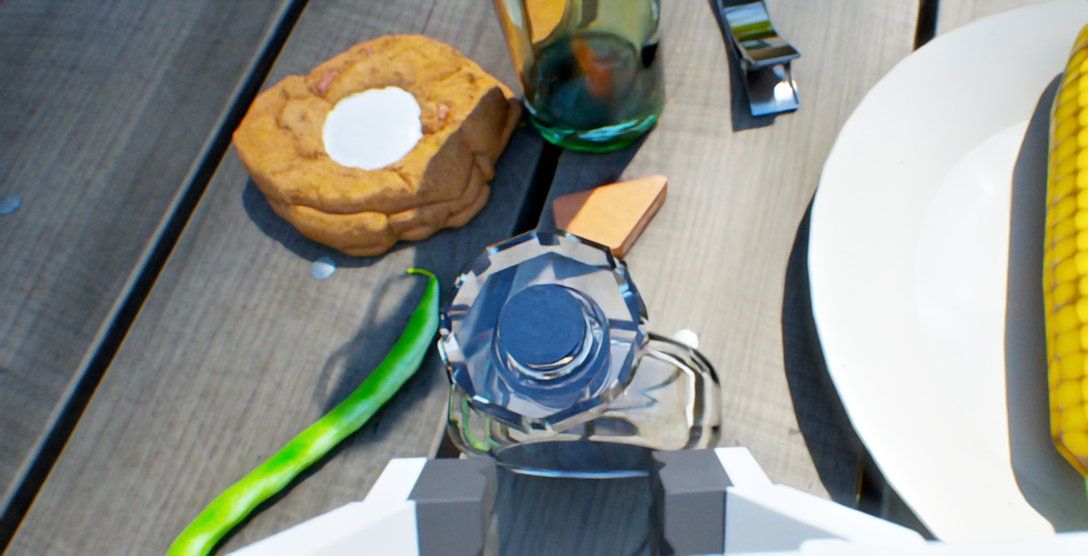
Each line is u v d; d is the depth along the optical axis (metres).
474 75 0.270
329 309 0.258
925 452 0.213
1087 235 0.209
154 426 0.244
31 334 0.260
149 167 0.286
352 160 0.260
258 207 0.276
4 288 0.268
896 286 0.241
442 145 0.258
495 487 0.100
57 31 0.317
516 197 0.271
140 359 0.254
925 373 0.230
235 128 0.302
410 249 0.265
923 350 0.234
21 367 0.256
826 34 0.294
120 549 0.229
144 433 0.244
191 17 0.317
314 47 0.306
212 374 0.251
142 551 0.228
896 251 0.246
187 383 0.250
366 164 0.259
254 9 0.317
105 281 0.267
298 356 0.251
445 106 0.264
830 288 0.229
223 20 0.315
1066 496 0.215
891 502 0.222
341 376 0.248
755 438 0.232
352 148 0.261
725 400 0.237
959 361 0.233
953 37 0.263
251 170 0.257
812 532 0.077
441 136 0.259
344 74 0.272
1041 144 0.263
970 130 0.263
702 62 0.291
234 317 0.259
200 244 0.271
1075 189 0.219
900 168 0.254
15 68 0.310
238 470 0.237
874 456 0.205
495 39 0.302
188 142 0.290
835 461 0.228
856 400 0.214
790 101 0.280
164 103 0.299
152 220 0.277
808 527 0.077
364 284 0.261
